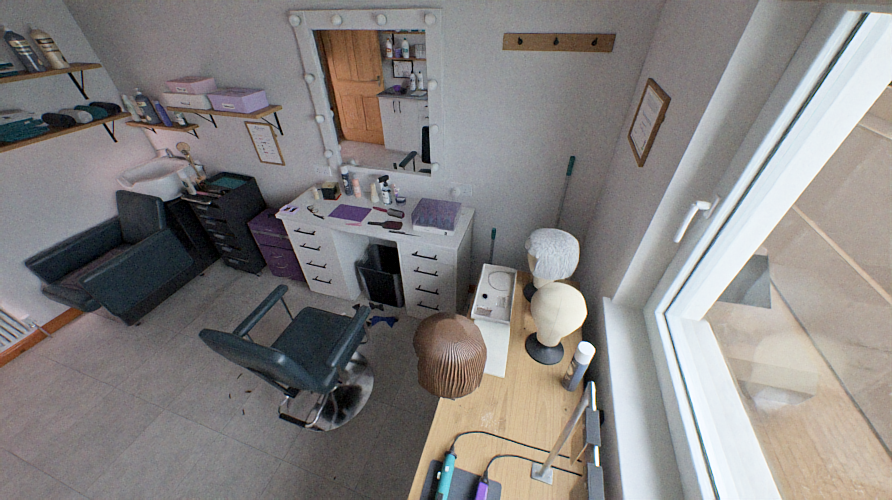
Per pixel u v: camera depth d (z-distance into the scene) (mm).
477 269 2532
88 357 2288
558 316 1029
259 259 2827
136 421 1932
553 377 1164
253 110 2068
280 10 1790
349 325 1624
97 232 2513
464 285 2405
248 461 1752
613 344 1098
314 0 1702
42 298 2389
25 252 2265
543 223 2088
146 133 2799
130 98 2480
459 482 917
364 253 2662
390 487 1646
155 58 2270
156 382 2127
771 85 720
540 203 2007
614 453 944
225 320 2526
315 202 2291
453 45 1623
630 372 1017
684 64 970
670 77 1067
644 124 1225
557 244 1225
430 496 893
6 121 1957
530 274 1591
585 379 1407
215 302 2678
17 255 2232
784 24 658
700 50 878
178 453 1790
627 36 1389
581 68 1512
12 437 1875
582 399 628
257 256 2800
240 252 2672
